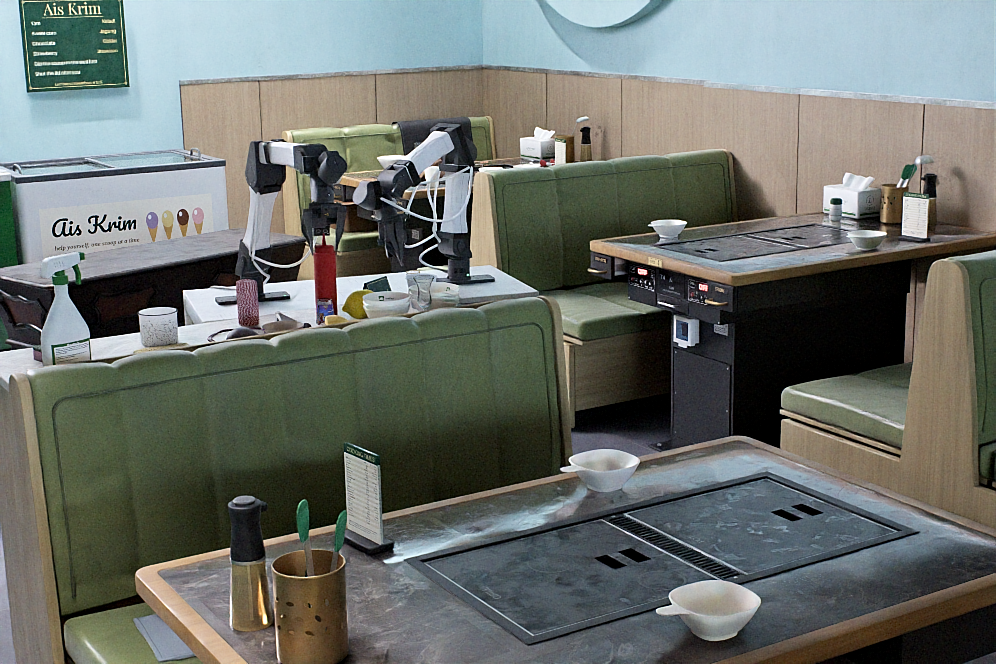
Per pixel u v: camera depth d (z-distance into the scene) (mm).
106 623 2901
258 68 7606
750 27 6231
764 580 2245
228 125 7557
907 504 2555
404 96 8051
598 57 7336
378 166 7882
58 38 7029
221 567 2339
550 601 2189
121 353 3353
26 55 6967
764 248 5000
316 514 3196
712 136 6510
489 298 4079
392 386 3262
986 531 2423
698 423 5120
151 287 5301
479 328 3371
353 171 7812
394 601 2196
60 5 7006
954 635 2204
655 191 6192
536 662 1990
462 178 4181
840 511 2533
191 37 7391
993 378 3865
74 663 2914
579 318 5451
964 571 2264
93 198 6619
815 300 4944
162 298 5354
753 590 2210
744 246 5045
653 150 7021
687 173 6282
